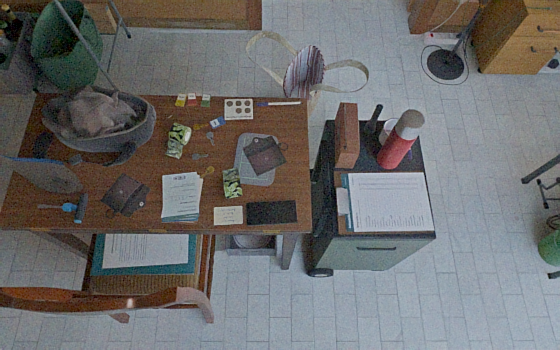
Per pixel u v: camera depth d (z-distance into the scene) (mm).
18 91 2160
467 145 2154
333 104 2237
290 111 1320
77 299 1104
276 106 1327
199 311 1752
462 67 2354
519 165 2113
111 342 1687
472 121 2221
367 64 2366
